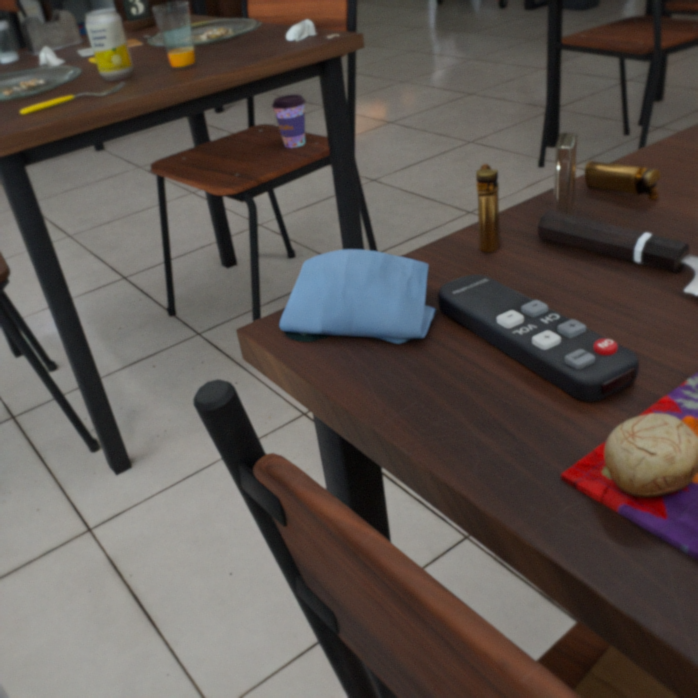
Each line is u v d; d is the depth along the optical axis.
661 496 0.402
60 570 1.447
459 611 0.276
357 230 1.821
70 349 1.486
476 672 0.279
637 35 2.509
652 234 0.664
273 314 0.629
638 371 0.503
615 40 2.489
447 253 0.683
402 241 2.477
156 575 1.406
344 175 1.738
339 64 1.623
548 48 2.843
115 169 3.510
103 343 2.160
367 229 2.055
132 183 3.311
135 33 1.962
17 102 1.442
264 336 0.601
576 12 5.159
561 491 0.421
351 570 0.341
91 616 1.345
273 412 1.783
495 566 1.326
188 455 1.689
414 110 3.702
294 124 1.929
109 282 2.495
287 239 2.432
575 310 0.576
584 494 0.417
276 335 0.600
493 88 3.852
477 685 0.288
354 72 1.842
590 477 0.421
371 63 4.654
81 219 3.018
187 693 1.193
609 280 0.607
